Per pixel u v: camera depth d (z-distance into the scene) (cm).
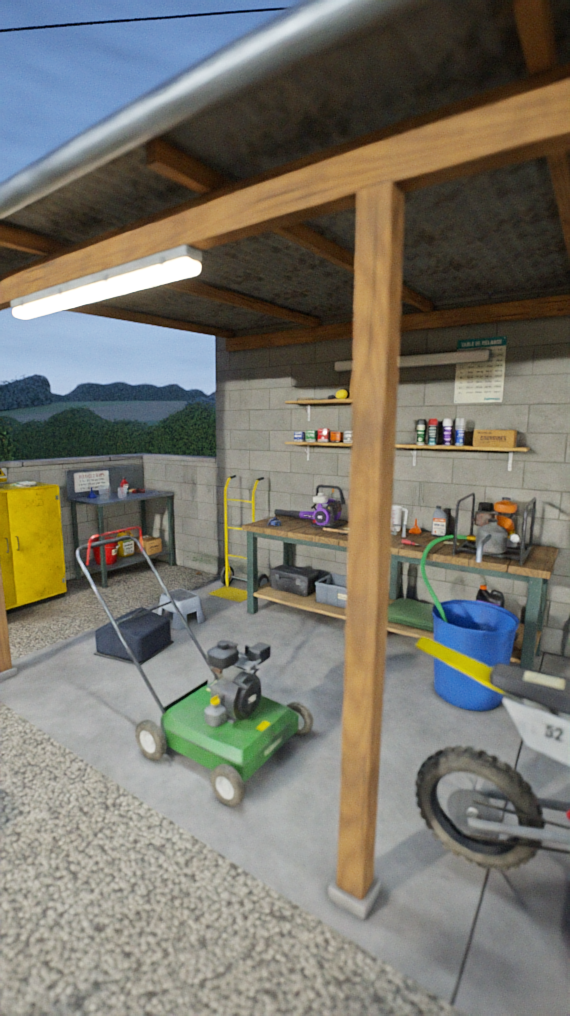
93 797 203.6
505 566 283.0
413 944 144.0
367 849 151.9
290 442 414.1
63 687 291.0
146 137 119.4
